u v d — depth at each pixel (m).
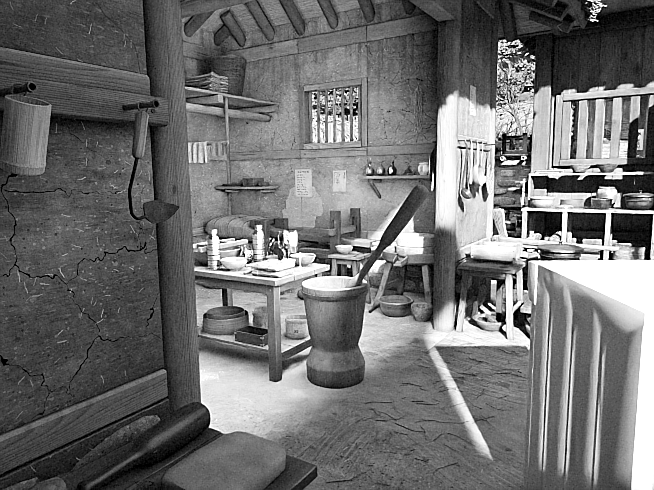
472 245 3.792
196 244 3.227
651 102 5.242
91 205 1.291
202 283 3.103
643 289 1.215
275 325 2.820
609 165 5.236
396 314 4.107
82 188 1.268
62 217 1.229
